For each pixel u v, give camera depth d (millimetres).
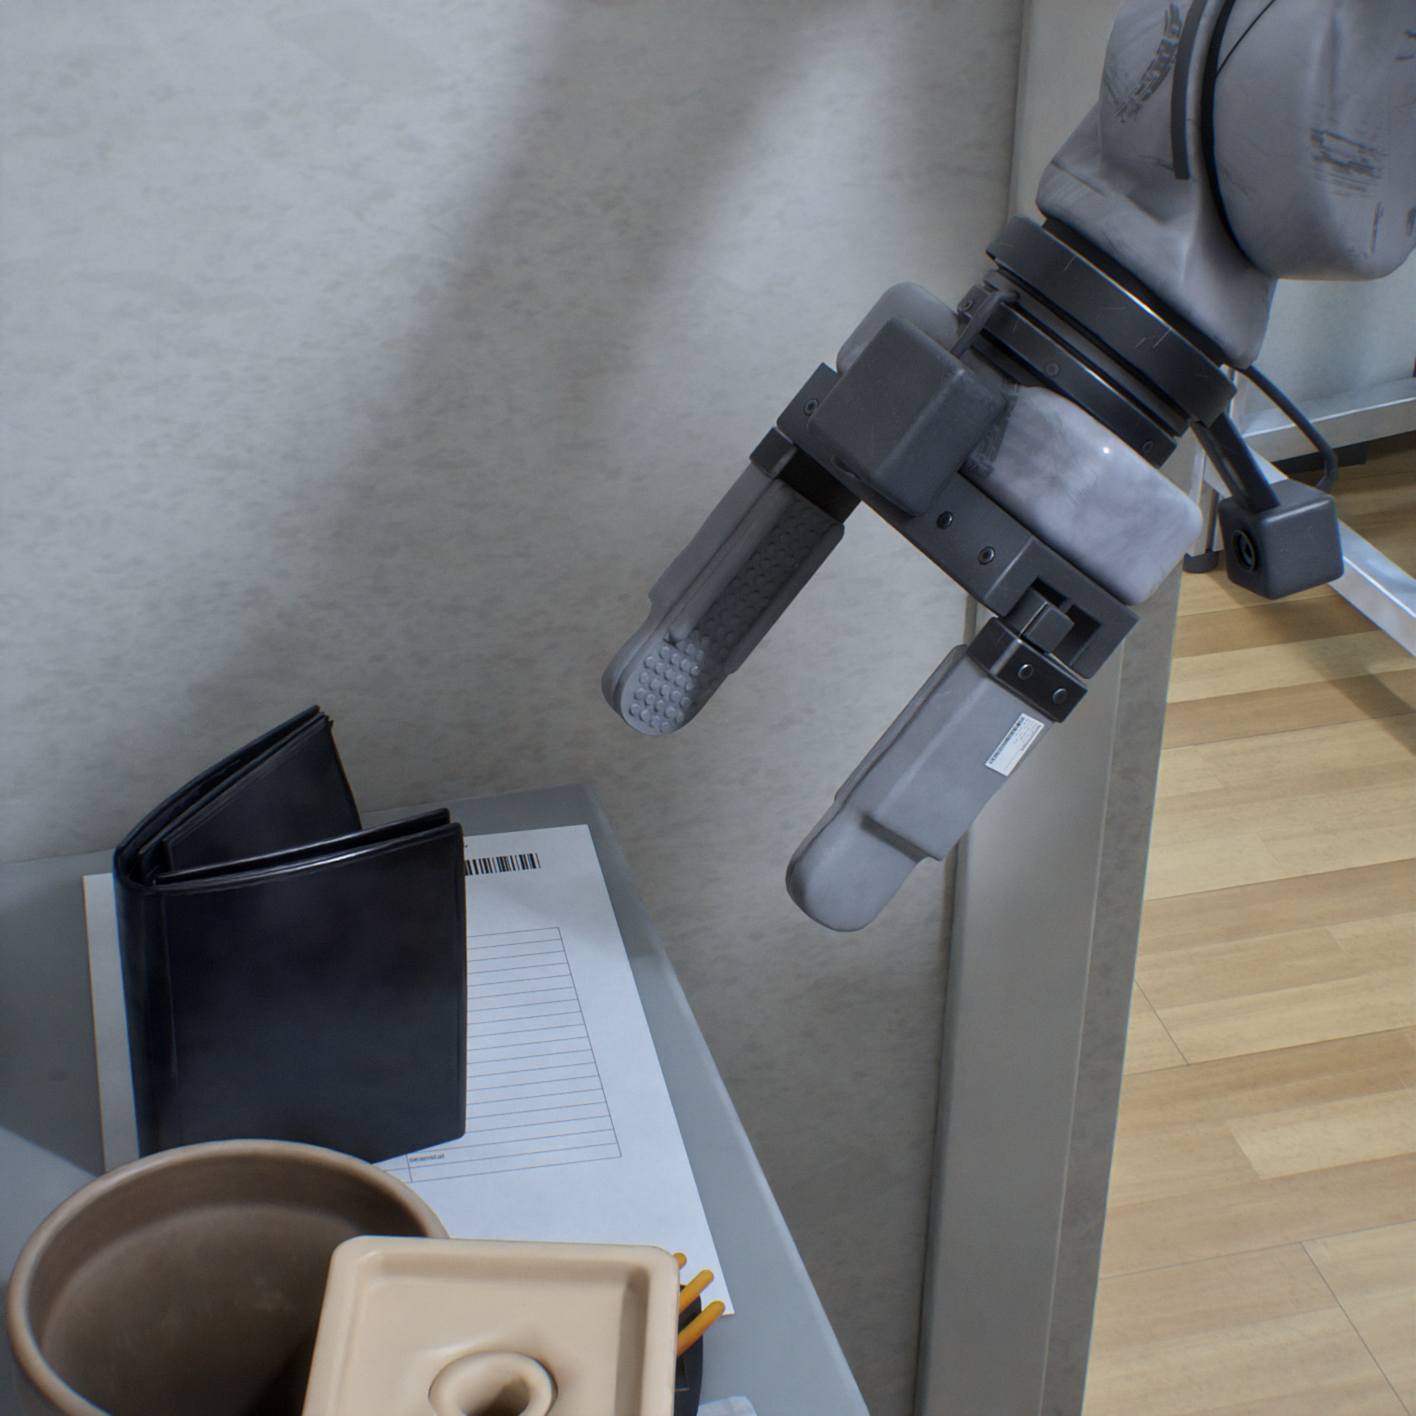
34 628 1131
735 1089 1339
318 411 1115
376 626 1169
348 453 1127
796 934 1303
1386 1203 2270
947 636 1242
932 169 1130
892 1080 1361
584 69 1073
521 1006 1064
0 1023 1054
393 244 1089
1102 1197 1433
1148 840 1326
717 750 1242
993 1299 1433
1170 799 2683
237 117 1049
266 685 1170
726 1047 1325
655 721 837
